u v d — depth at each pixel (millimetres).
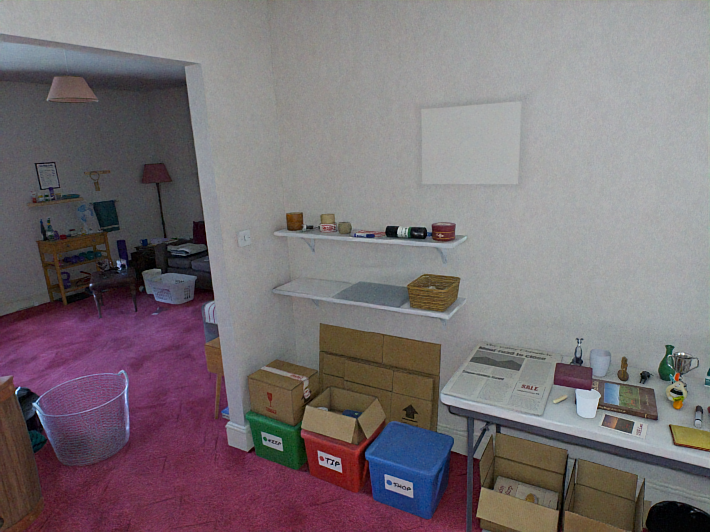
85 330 4967
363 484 2525
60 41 1756
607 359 2044
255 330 2844
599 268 2152
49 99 3645
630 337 2157
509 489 2252
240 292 2703
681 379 1914
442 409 2757
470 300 2504
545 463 2228
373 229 2695
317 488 2531
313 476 2621
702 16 1764
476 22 2159
